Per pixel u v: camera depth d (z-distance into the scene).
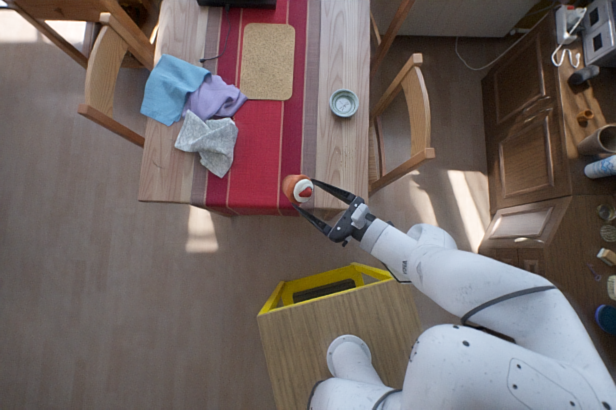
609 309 0.963
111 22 0.775
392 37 0.998
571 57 1.134
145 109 0.836
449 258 0.325
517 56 1.356
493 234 1.391
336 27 0.876
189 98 0.825
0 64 1.659
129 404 1.423
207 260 1.519
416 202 1.569
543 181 1.196
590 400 0.208
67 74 1.654
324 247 1.533
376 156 1.602
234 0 0.856
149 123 0.831
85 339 1.462
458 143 1.615
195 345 1.462
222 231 1.540
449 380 0.213
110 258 1.517
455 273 0.303
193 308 1.486
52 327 1.469
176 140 0.817
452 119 1.634
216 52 0.861
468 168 1.596
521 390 0.207
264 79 0.847
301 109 0.839
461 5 1.377
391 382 0.711
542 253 1.063
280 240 1.536
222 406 1.425
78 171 1.578
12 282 1.497
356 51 0.866
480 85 1.663
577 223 1.046
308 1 0.886
